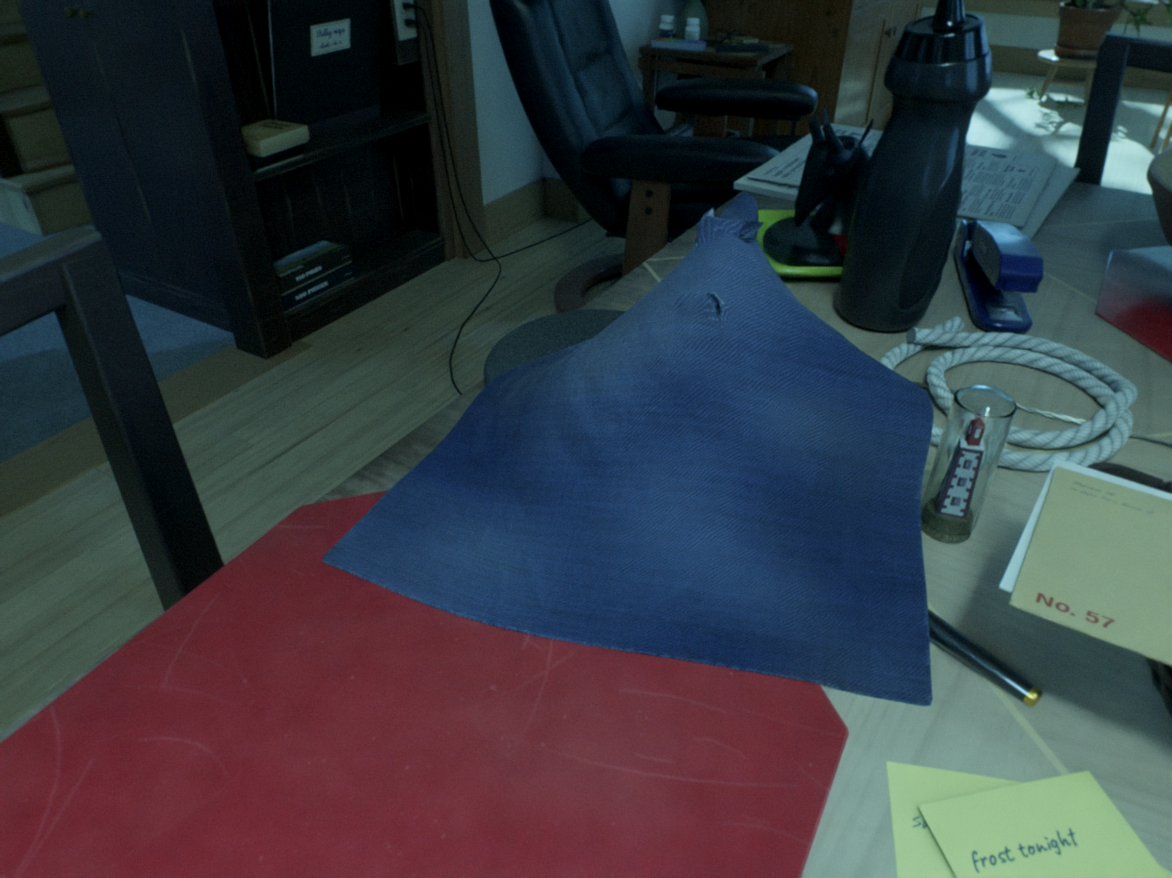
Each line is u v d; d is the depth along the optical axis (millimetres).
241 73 1934
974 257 734
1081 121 4016
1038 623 397
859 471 426
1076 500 354
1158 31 4487
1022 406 547
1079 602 304
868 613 391
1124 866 297
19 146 2906
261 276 2018
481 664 377
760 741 343
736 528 420
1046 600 305
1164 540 332
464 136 2447
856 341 630
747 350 409
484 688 366
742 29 2964
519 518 448
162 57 1734
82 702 360
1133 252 765
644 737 345
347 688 366
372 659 379
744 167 1698
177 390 1992
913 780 330
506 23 1789
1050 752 340
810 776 329
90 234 434
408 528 451
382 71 2303
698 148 1718
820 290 705
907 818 317
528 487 454
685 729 348
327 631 393
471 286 2475
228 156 1840
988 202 847
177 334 2237
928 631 381
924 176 566
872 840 310
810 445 422
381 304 2379
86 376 452
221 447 1804
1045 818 312
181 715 354
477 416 515
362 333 2235
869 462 425
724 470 419
